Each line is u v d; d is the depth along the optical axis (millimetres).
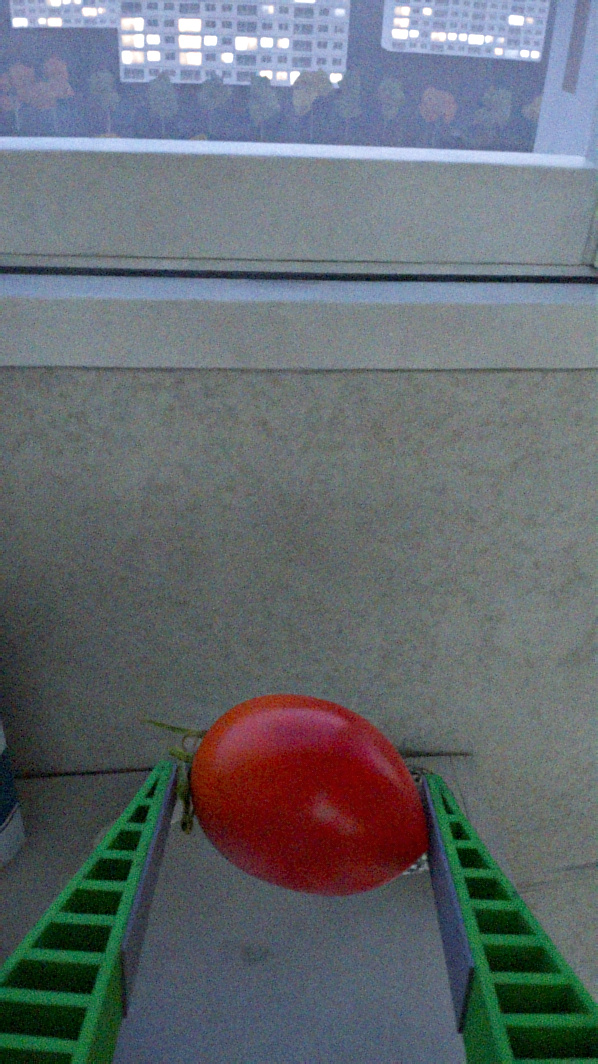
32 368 397
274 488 451
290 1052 435
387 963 477
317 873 204
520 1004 160
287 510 461
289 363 404
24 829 531
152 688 534
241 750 213
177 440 427
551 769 628
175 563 475
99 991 150
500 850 540
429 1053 437
